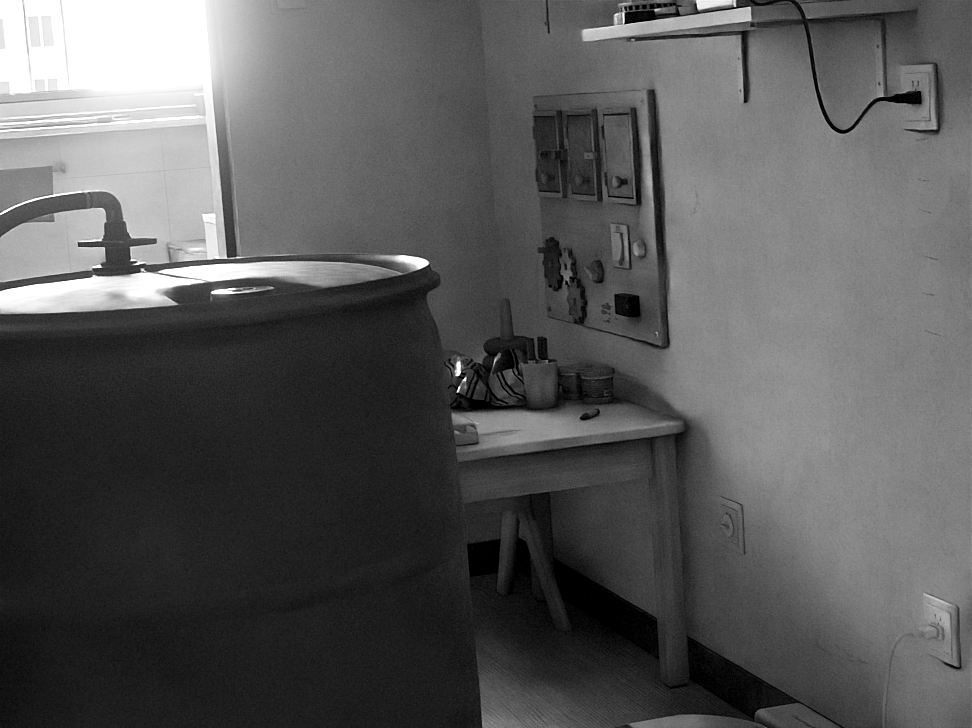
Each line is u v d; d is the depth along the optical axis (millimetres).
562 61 3888
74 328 1686
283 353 1727
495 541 4460
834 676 3052
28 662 1743
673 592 3509
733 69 3160
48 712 1741
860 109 2784
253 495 1714
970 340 2575
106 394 1695
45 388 1709
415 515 1822
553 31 3918
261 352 1719
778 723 3039
